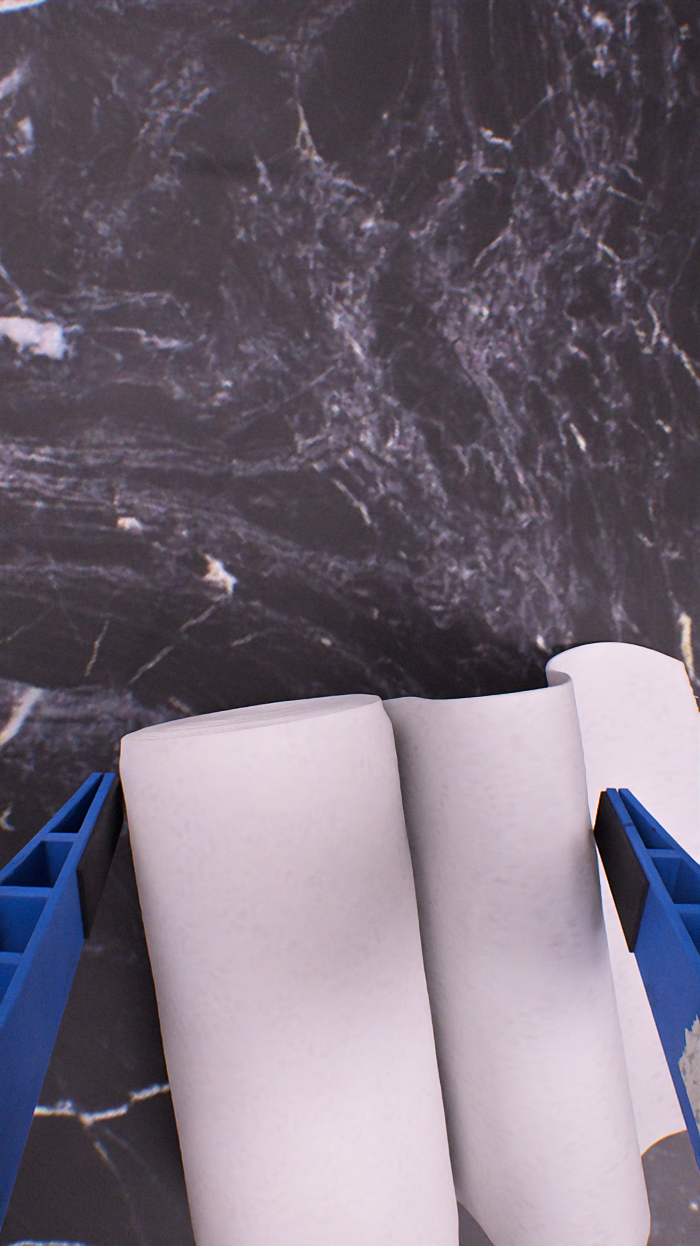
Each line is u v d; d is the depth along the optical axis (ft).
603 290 0.683
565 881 0.514
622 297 0.683
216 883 0.502
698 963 0.434
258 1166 0.504
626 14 0.690
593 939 0.523
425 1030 0.556
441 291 0.675
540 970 0.515
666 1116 0.661
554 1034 0.515
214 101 0.669
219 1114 0.511
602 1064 0.525
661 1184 0.668
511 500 0.674
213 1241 0.527
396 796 0.561
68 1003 0.646
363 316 0.671
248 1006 0.501
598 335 0.682
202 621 0.659
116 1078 0.647
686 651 0.679
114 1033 0.648
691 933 0.475
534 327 0.679
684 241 0.688
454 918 0.557
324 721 0.516
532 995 0.517
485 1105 0.553
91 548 0.655
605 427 0.680
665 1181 0.668
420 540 0.670
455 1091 0.600
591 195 0.684
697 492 0.683
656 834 0.535
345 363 0.670
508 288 0.678
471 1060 0.564
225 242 0.667
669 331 0.685
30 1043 0.417
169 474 0.660
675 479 0.682
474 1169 0.585
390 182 0.675
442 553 0.670
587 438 0.679
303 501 0.665
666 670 0.674
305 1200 0.502
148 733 0.536
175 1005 0.523
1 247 0.657
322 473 0.667
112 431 0.658
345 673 0.664
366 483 0.668
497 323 0.677
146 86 0.666
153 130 0.666
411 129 0.677
